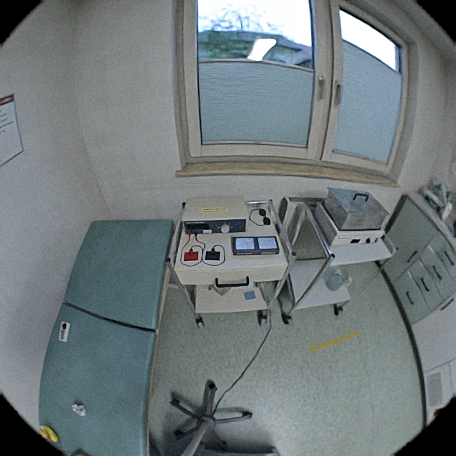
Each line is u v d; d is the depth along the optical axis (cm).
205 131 87.8
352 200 63.0
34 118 28.5
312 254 126.7
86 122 64.7
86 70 43.0
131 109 66.1
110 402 21.5
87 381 24.6
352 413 31.9
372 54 40.2
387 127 73.9
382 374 46.8
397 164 87.3
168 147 82.4
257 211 88.6
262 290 102.0
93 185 87.8
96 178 90.1
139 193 100.2
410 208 85.2
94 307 51.6
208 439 34.9
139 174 91.5
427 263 61.7
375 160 92.0
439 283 44.2
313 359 77.3
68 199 65.3
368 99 64.9
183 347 89.8
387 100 60.2
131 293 58.3
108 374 30.9
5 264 19.8
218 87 71.2
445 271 40.5
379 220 57.4
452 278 31.6
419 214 74.6
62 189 59.8
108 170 87.6
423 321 48.6
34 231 40.2
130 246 72.8
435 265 52.5
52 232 52.8
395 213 113.2
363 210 56.8
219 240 72.0
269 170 88.9
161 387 63.6
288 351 85.5
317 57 53.7
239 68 64.3
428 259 61.3
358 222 58.9
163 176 93.5
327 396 51.5
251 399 60.3
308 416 42.7
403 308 80.4
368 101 65.5
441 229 49.2
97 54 38.6
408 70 34.2
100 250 70.4
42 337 28.2
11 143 19.3
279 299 119.6
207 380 71.7
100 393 22.9
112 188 96.3
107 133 72.3
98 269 63.7
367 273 127.1
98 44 34.1
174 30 44.1
